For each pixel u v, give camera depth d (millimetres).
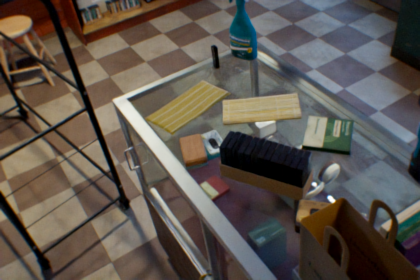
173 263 2040
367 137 1344
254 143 1158
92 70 3449
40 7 3787
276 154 1122
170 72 3330
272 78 3159
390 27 3505
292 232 1655
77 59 3587
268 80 3145
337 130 1304
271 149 1136
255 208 1751
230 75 3232
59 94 3257
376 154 2540
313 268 901
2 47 3122
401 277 823
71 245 2278
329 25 3611
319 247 832
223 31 3696
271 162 1109
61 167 2703
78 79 1813
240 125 2827
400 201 2289
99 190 2535
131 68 3419
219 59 1690
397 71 3085
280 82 3116
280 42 3493
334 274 820
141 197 2468
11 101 3249
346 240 961
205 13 3953
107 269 2158
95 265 2179
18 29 3085
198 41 3617
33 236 2343
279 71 1626
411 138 2606
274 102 1439
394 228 780
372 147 2583
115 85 3274
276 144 1148
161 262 2158
